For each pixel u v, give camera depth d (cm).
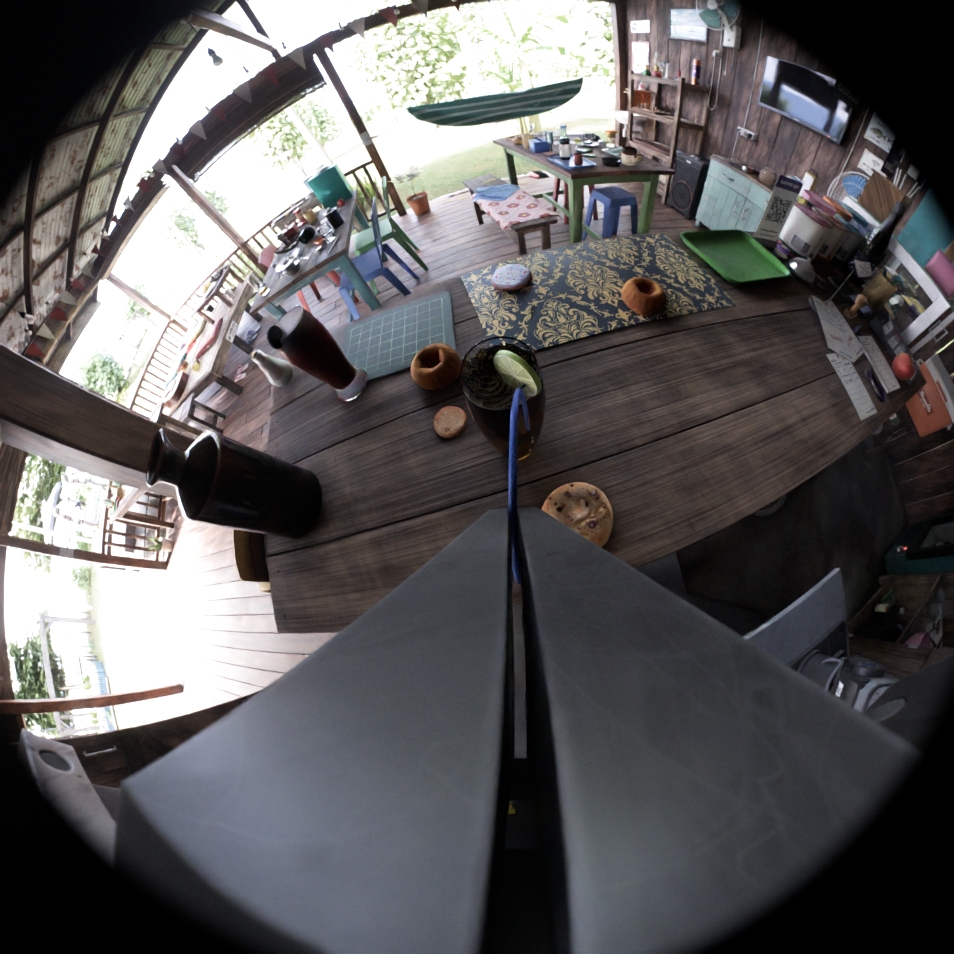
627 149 78.1
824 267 28.0
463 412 38.8
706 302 34.8
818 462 23.2
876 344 19.2
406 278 197.1
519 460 35.6
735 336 32.0
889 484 57.8
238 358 244.5
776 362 28.8
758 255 34.1
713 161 86.8
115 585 246.8
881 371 18.3
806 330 27.7
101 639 251.9
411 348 45.5
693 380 32.4
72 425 13.3
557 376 37.7
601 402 35.0
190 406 170.5
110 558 126.7
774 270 32.1
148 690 108.4
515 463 8.6
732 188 90.1
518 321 41.9
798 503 85.7
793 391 26.9
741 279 33.8
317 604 36.6
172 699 144.3
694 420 31.0
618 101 120.9
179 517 201.1
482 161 273.4
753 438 27.7
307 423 47.4
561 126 75.5
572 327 39.3
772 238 32.3
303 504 37.4
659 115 90.9
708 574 93.8
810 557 76.0
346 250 106.9
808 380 26.2
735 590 87.3
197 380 183.2
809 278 27.0
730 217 109.7
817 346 26.4
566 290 41.8
